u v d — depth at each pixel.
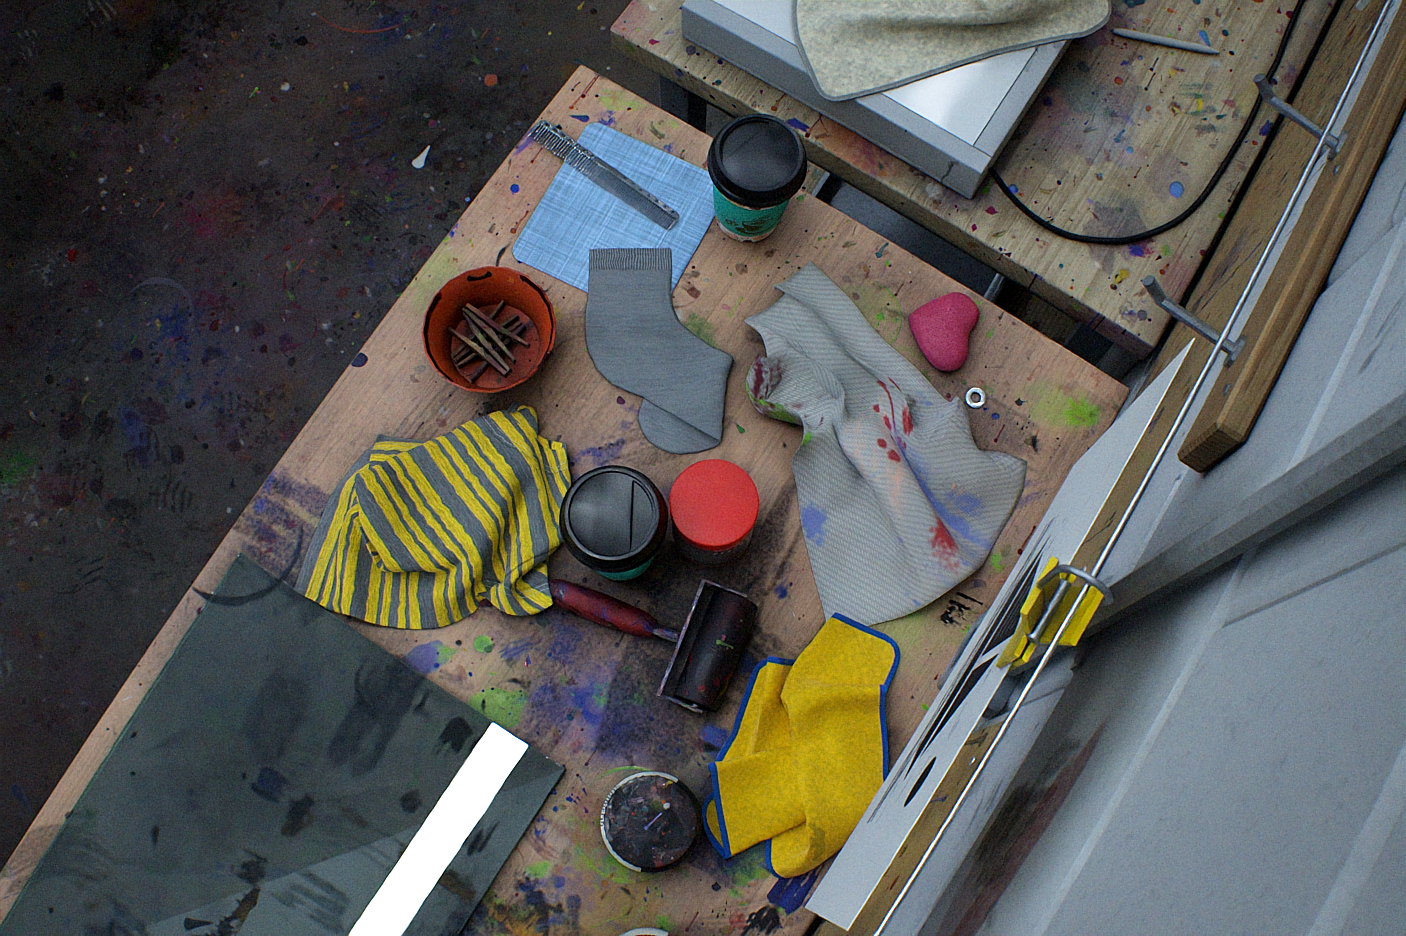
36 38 2.355
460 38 2.344
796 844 1.185
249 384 2.186
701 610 1.241
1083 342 1.449
